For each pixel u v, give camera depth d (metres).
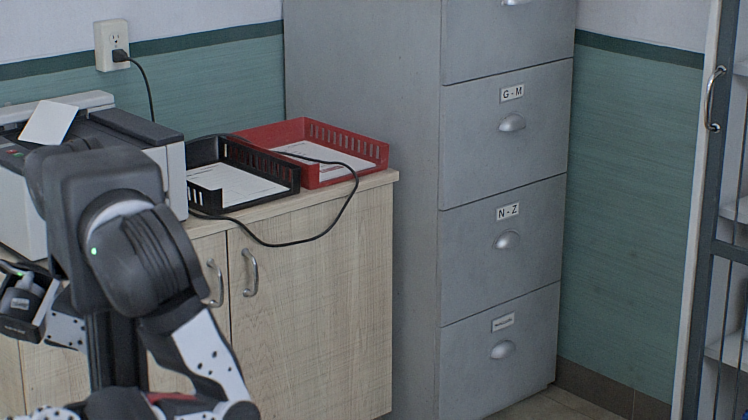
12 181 2.360
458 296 3.049
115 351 1.463
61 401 2.491
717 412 2.783
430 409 3.136
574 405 3.367
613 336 3.264
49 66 2.837
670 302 3.090
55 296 1.618
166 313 1.300
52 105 2.642
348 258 2.939
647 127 3.021
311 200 2.797
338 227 2.890
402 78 2.928
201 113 3.159
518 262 3.177
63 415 1.245
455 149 2.902
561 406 3.362
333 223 2.836
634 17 2.975
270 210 2.722
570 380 3.424
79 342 1.596
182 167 2.561
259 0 3.190
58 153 1.522
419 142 2.933
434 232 2.966
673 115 2.953
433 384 3.104
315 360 2.953
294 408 2.947
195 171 2.940
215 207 2.647
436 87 2.844
